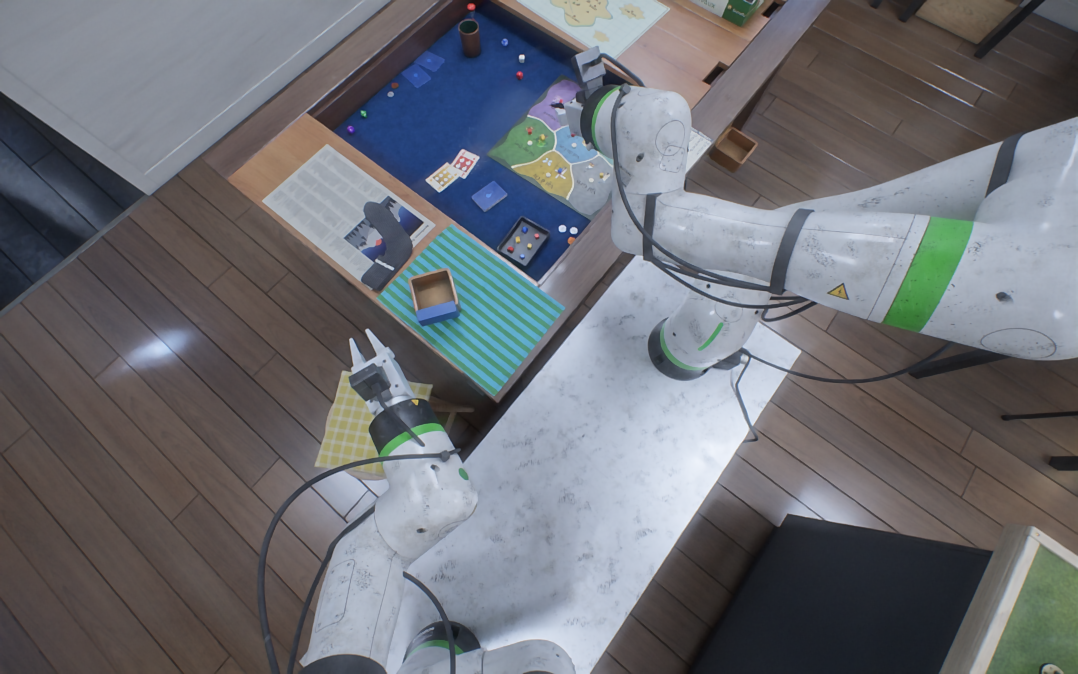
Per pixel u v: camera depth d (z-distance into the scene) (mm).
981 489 1626
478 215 1234
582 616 822
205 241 1972
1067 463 1591
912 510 1606
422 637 785
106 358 1808
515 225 1196
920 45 2285
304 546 1587
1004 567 754
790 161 2073
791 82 2221
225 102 2066
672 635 1493
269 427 1717
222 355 1808
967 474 1642
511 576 844
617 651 1480
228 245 1963
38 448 1700
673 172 578
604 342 985
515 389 1275
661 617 1510
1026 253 388
